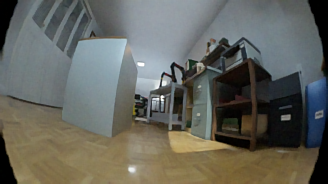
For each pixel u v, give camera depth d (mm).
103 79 769
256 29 840
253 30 897
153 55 3833
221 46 1418
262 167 244
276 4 384
